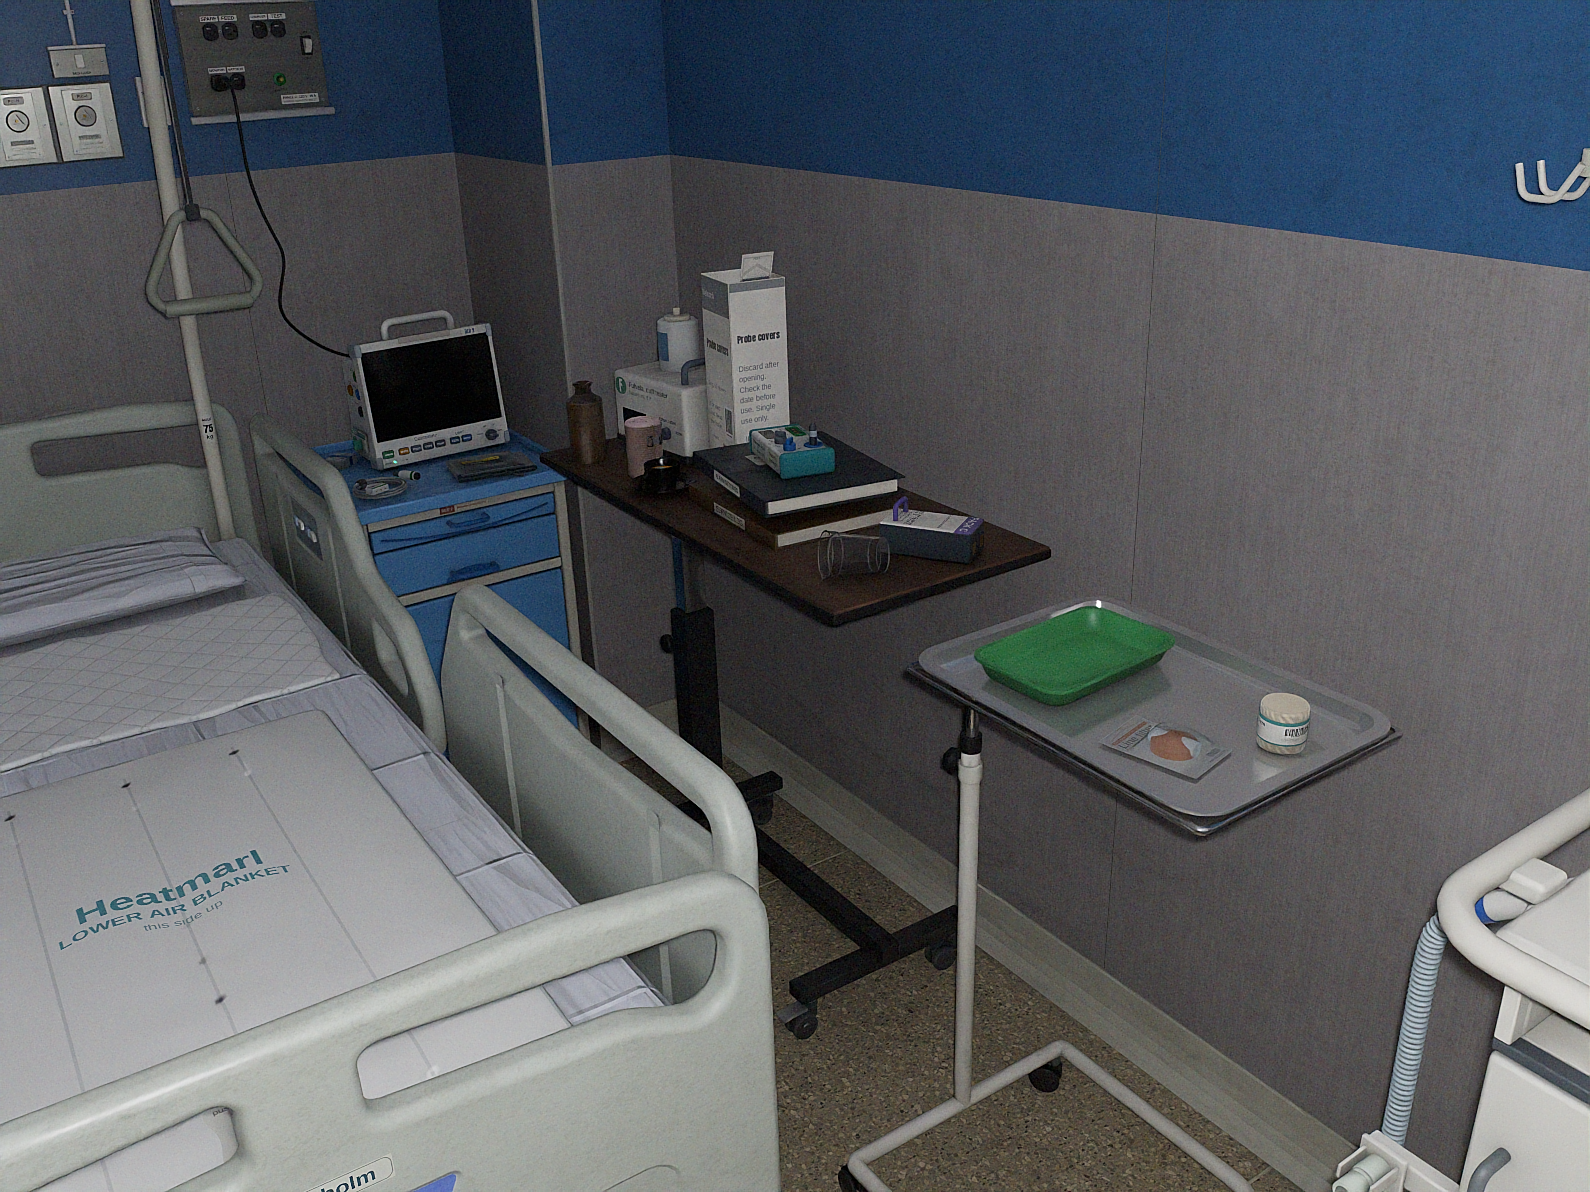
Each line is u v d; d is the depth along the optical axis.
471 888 1.702
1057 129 2.028
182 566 2.581
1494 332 1.546
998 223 2.182
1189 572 2.025
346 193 3.131
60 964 1.554
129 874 1.713
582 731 3.299
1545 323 1.495
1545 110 1.437
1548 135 1.441
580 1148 1.277
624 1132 1.303
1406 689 1.760
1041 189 2.085
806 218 2.615
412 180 3.207
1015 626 1.763
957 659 1.714
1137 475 2.065
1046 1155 2.153
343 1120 1.118
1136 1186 2.088
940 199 2.283
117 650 2.384
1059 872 2.455
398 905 1.633
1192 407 1.944
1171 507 2.024
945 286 2.327
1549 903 1.047
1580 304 1.458
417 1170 1.177
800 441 2.293
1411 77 1.553
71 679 2.280
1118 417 2.068
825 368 2.685
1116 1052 2.363
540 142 2.836
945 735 2.648
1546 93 1.432
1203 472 1.956
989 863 2.629
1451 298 1.580
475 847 1.787
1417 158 1.572
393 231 3.219
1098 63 1.931
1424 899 1.813
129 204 2.884
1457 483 1.631
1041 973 2.543
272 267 3.089
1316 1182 2.068
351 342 3.243
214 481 2.885
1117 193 1.962
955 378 2.364
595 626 3.247
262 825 1.818
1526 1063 1.028
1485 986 1.764
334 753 2.000
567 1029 1.263
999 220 2.178
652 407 2.630
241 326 3.091
